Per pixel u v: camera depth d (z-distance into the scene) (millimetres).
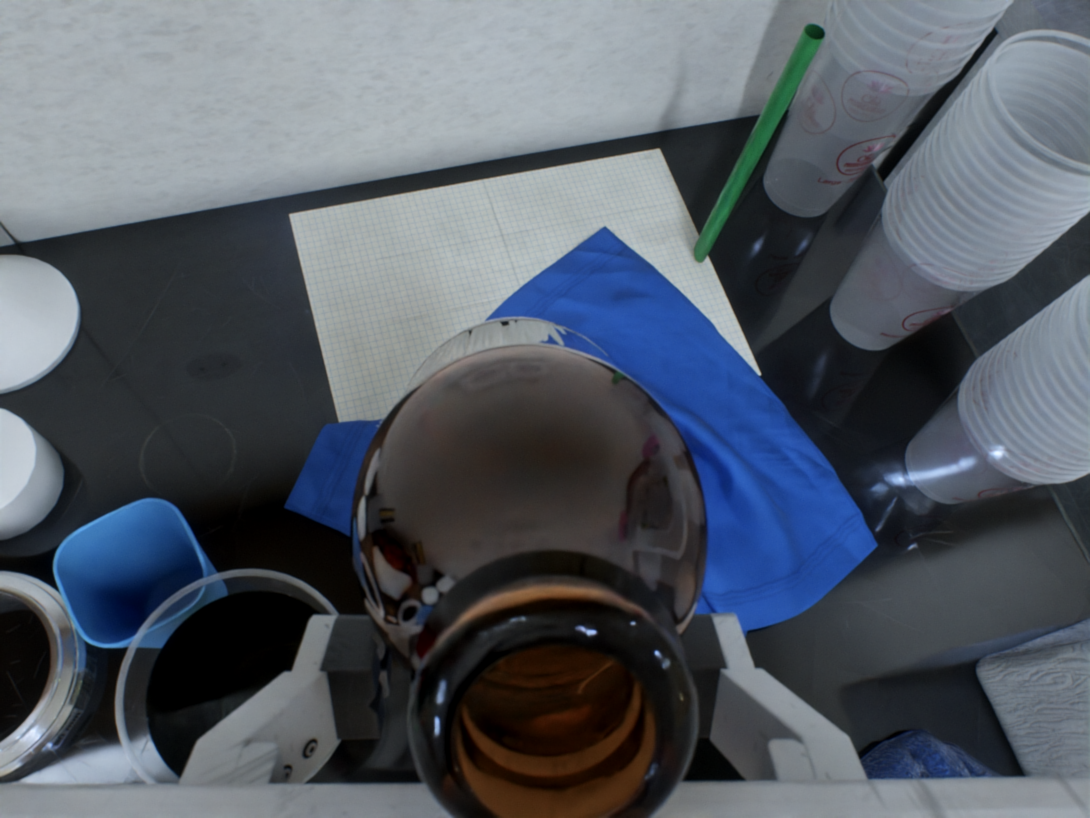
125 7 434
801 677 509
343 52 504
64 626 451
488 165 636
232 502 512
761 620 508
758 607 509
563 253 611
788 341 604
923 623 532
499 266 601
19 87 457
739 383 583
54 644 442
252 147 552
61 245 569
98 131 501
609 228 625
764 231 641
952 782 116
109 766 448
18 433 474
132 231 579
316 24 479
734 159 666
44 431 517
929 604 537
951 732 506
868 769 479
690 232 632
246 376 546
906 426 587
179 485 513
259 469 523
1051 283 658
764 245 636
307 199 606
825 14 601
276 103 524
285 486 520
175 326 554
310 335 563
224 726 134
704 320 600
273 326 563
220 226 589
